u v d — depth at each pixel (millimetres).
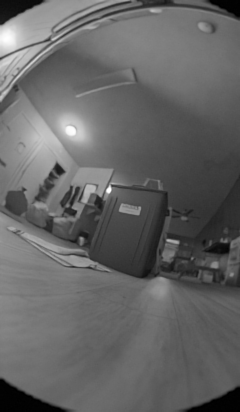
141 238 781
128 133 2729
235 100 1191
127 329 116
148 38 823
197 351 65
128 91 1810
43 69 1408
